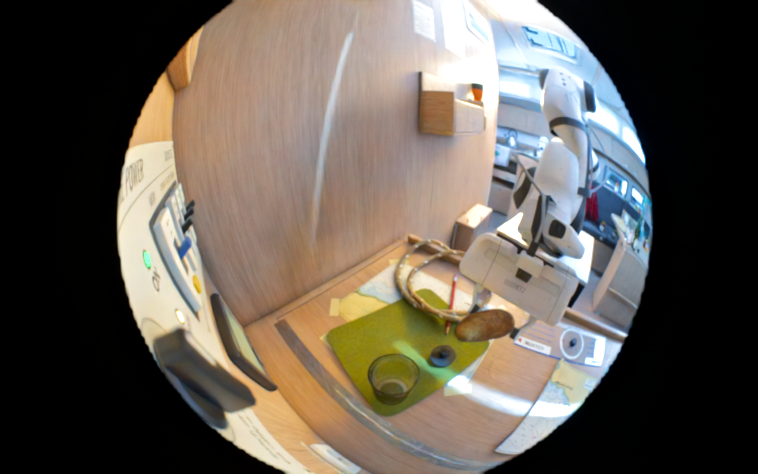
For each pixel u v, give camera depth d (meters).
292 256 0.386
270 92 0.245
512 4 0.348
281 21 0.179
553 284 0.226
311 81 0.286
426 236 0.750
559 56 0.695
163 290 0.054
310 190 0.371
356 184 0.446
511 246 0.270
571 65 0.697
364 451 0.146
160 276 0.056
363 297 0.436
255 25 0.151
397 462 0.124
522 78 1.666
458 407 0.212
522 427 0.124
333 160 0.385
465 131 0.510
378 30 0.315
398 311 0.398
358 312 0.400
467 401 0.219
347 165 0.412
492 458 0.080
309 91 0.293
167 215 0.084
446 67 0.519
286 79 0.253
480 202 1.105
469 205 0.981
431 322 0.371
